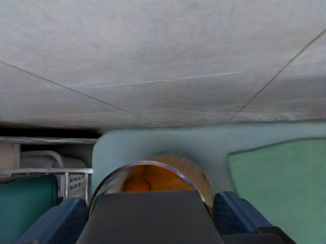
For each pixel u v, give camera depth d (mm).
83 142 430
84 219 128
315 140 191
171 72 207
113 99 321
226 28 131
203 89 276
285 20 125
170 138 223
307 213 187
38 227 93
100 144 241
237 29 132
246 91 296
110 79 224
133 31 131
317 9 119
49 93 276
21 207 220
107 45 149
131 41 144
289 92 310
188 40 145
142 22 122
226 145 209
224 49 160
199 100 347
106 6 107
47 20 118
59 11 110
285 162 195
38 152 948
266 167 198
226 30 133
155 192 63
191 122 713
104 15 114
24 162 1069
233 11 114
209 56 172
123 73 206
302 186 190
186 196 60
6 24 124
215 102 369
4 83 230
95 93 282
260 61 186
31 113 431
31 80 221
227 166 207
